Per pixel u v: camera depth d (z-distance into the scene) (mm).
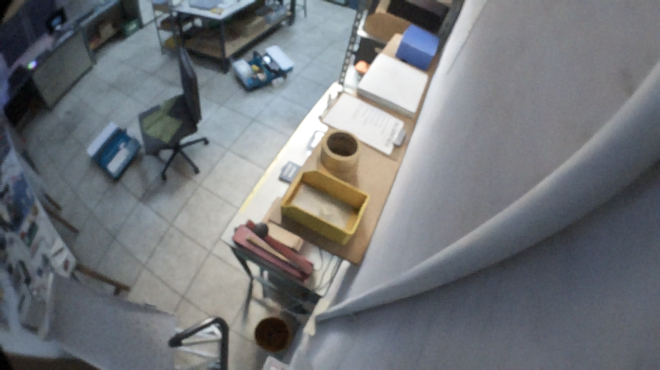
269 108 2531
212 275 1707
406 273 190
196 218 1881
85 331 623
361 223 643
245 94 2574
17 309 476
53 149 1791
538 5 162
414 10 1151
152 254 1662
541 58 143
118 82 2398
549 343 59
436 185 308
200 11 2063
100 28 2441
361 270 531
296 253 1005
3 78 1079
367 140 766
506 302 96
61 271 812
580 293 57
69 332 584
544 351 59
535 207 80
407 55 999
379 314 267
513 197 132
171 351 718
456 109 370
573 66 100
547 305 70
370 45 1488
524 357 66
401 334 185
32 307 561
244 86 2629
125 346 665
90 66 2381
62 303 632
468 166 229
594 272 55
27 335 462
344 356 294
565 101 104
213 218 1911
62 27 1808
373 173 719
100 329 657
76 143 1906
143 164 1989
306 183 664
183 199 1928
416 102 856
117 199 1781
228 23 2843
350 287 550
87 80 2339
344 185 602
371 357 213
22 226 797
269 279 1782
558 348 54
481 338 98
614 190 50
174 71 2603
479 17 454
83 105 2144
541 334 65
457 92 411
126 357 643
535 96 142
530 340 69
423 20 1165
